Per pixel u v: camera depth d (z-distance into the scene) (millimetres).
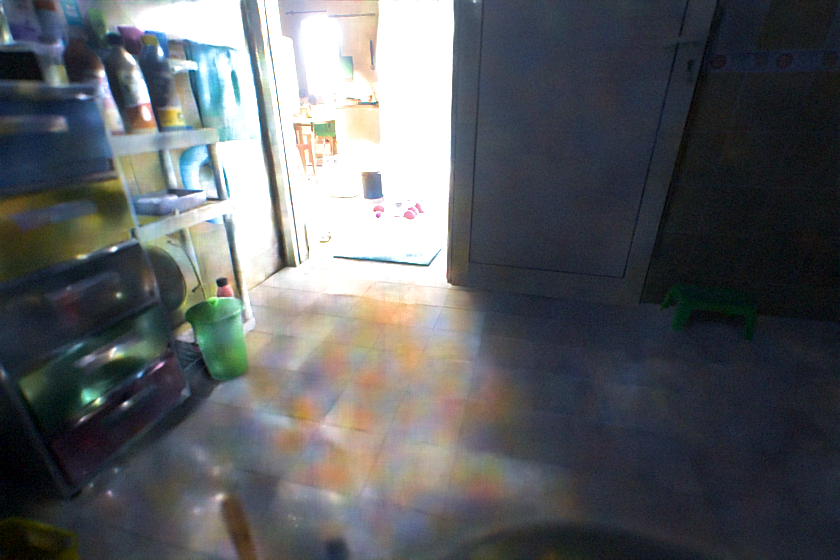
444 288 2085
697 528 907
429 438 1150
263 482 1016
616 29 1472
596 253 1818
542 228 1840
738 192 1647
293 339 1631
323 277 2211
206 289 1762
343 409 1259
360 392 1333
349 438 1150
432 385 1366
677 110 1511
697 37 1380
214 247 1783
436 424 1200
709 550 329
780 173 1586
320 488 1003
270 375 1416
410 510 949
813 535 893
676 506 957
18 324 862
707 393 1329
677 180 1683
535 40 1555
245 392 1332
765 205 1644
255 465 1065
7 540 795
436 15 3138
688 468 1056
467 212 1898
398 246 2672
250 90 1810
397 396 1314
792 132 1525
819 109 1477
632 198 1685
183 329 1528
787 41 1422
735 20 1433
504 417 1227
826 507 955
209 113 1600
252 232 2028
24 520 787
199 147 1593
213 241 1773
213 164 1403
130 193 1375
